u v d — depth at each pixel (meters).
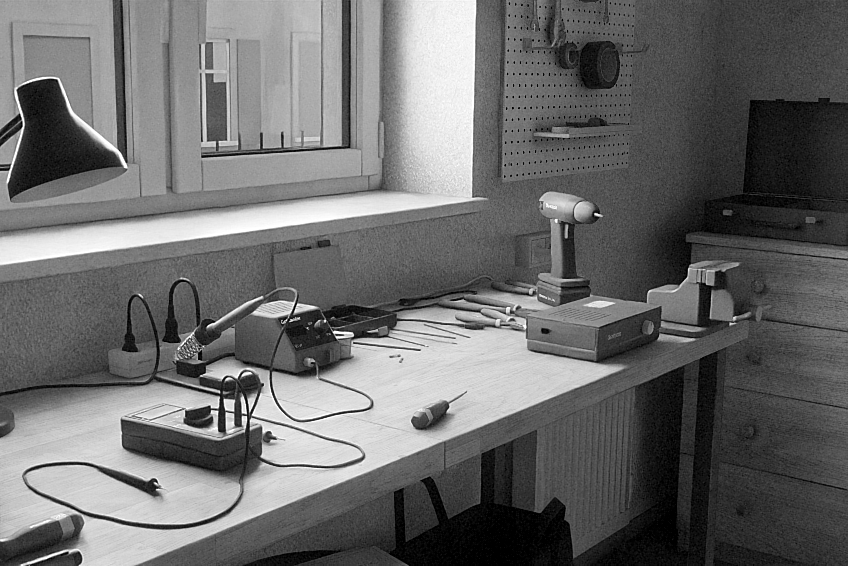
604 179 3.047
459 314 2.197
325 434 1.505
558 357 1.931
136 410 1.598
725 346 2.190
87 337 1.797
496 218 2.663
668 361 1.995
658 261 3.362
